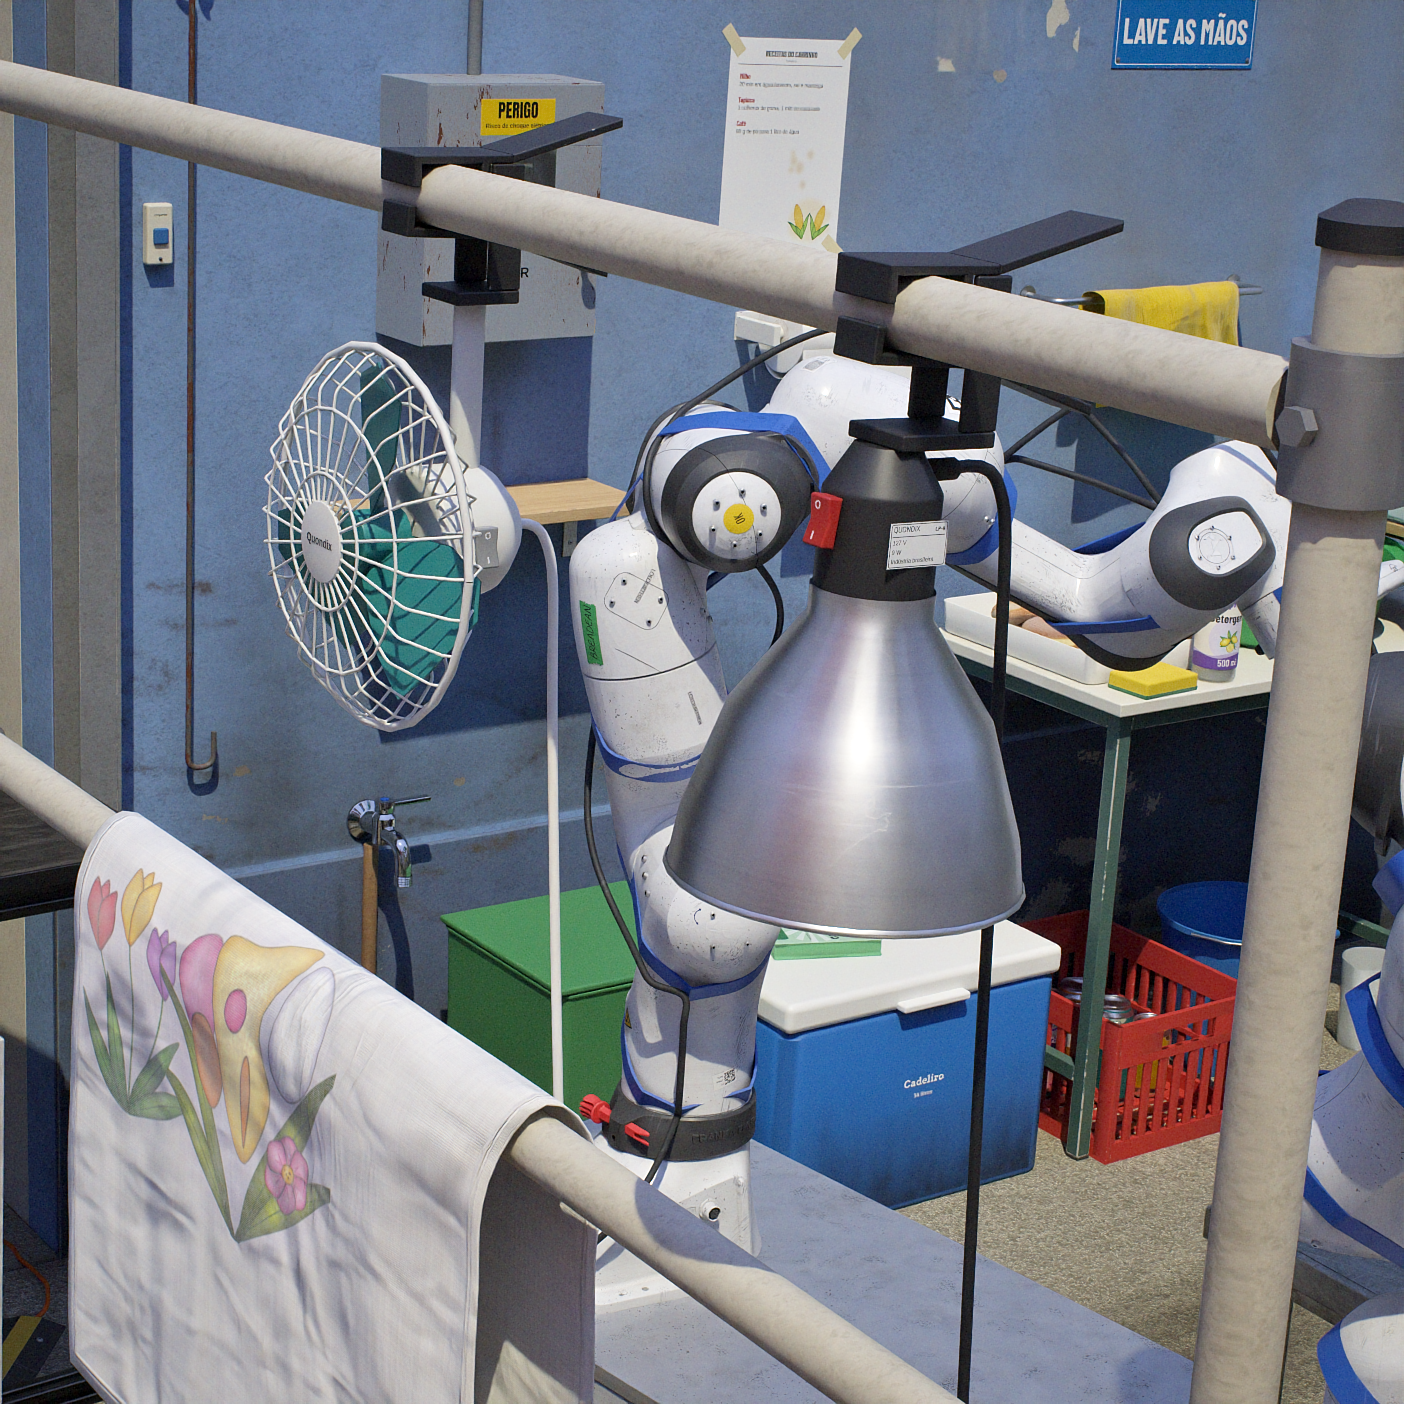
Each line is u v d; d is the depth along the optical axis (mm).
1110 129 4410
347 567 1293
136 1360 1602
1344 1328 1915
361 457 3798
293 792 3873
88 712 3569
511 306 3724
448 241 3644
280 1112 1405
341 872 3942
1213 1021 4369
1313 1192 1841
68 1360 3597
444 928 4068
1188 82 4478
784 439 2199
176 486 3653
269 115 3593
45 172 3447
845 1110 4006
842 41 4073
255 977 1425
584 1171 1219
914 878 984
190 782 3778
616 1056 3800
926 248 4261
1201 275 4604
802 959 4067
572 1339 1317
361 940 3991
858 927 982
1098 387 899
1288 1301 906
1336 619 836
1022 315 928
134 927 1528
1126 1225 4114
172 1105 1528
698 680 2274
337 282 3709
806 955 4068
